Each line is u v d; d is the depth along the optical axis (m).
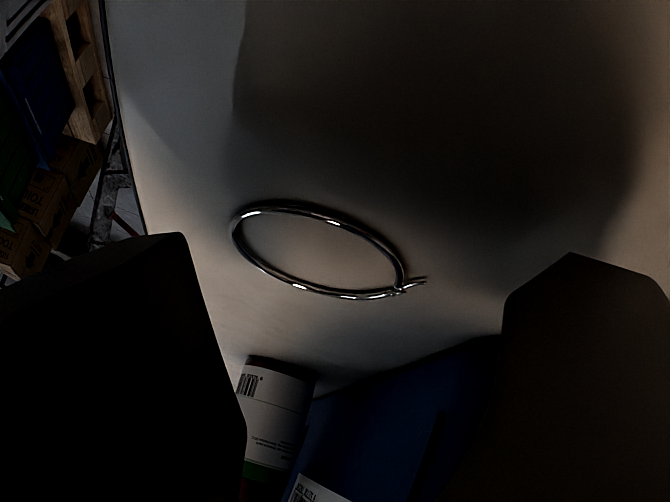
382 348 0.197
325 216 0.103
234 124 0.085
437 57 0.059
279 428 0.270
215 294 0.191
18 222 1.482
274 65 0.068
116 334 0.065
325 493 0.212
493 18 0.050
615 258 0.089
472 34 0.054
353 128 0.078
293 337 0.220
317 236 0.118
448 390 0.150
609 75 0.051
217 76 0.073
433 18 0.053
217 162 0.098
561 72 0.054
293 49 0.064
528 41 0.052
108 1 0.060
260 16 0.060
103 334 0.062
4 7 0.211
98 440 0.061
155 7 0.061
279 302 0.176
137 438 0.069
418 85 0.065
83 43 1.260
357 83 0.068
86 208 2.699
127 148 0.103
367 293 0.140
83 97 1.382
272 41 0.064
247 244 0.134
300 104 0.075
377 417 0.208
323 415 0.328
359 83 0.068
